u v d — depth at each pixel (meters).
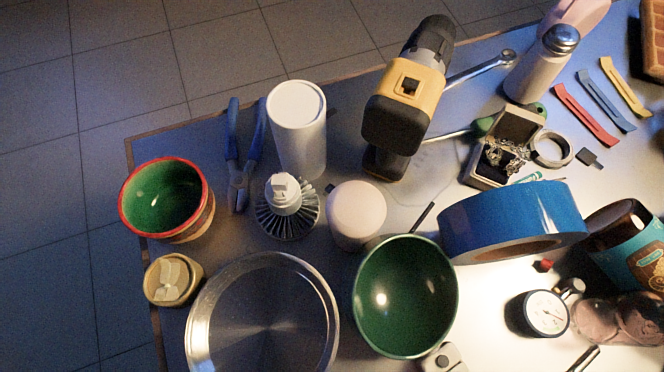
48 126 1.516
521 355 0.365
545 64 0.432
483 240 0.303
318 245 0.410
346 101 0.497
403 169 0.420
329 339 0.351
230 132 0.456
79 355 1.150
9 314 1.198
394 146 0.328
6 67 1.648
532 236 0.286
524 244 0.373
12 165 1.435
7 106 1.556
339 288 0.390
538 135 0.465
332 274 0.396
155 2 1.846
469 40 0.552
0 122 1.520
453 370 0.333
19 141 1.482
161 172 0.395
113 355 1.152
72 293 1.231
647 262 0.328
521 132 0.426
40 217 1.345
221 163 0.452
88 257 1.285
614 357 0.365
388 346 0.333
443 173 0.452
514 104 0.500
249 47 1.725
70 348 1.158
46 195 1.383
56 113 1.545
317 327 0.362
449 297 0.349
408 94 0.309
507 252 0.380
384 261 0.381
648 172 0.458
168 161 0.382
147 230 0.382
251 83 1.632
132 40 1.732
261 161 0.454
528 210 0.294
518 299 0.377
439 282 0.362
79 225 1.334
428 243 0.338
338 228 0.309
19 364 1.135
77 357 1.148
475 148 0.462
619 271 0.346
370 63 1.696
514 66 0.530
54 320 1.193
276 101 0.344
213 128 0.474
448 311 0.344
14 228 1.324
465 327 0.375
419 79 0.300
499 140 0.449
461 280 0.396
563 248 0.413
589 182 0.450
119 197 0.358
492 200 0.307
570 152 0.455
